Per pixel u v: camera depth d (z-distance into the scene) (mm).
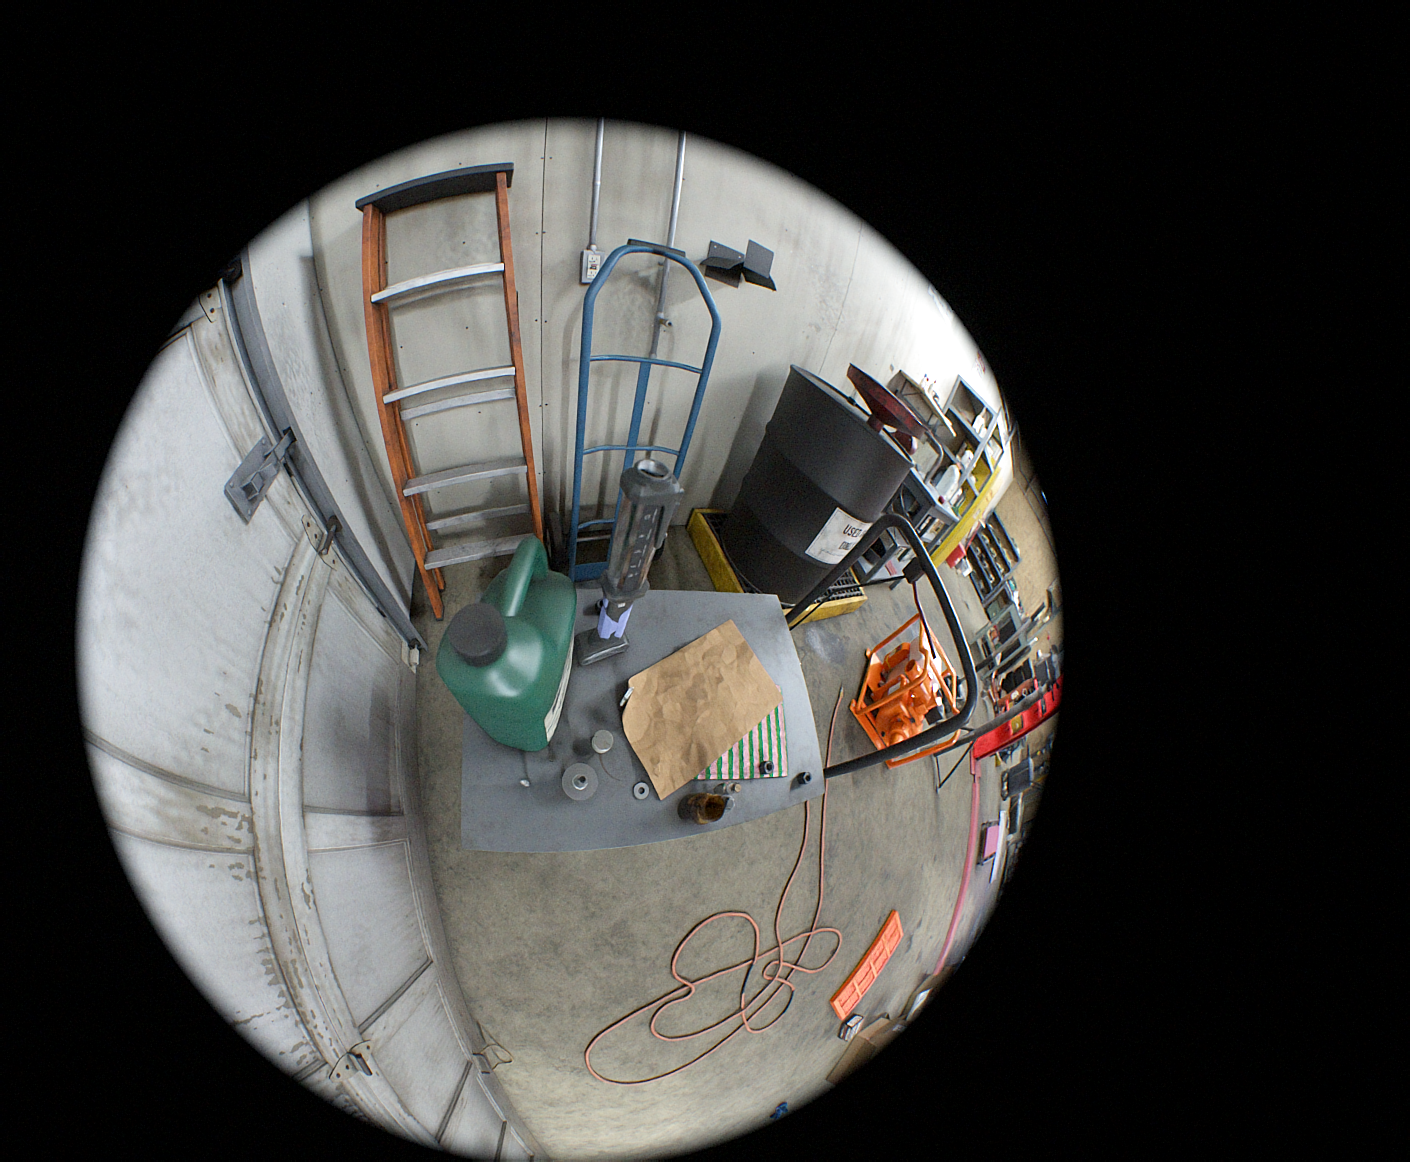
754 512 1028
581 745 493
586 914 810
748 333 648
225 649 275
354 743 647
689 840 925
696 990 635
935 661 789
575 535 1089
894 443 564
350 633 716
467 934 749
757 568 1142
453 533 1329
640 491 259
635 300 586
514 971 693
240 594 315
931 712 744
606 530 1524
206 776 187
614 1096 336
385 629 927
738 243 326
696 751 484
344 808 528
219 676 255
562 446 1069
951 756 935
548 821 438
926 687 700
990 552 1475
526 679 257
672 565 1444
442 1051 326
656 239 379
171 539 144
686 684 536
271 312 173
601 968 710
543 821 438
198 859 113
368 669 796
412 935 573
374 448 857
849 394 771
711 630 595
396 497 1073
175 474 121
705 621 603
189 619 196
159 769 99
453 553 1053
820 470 686
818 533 837
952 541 1195
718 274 459
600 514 1419
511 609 287
